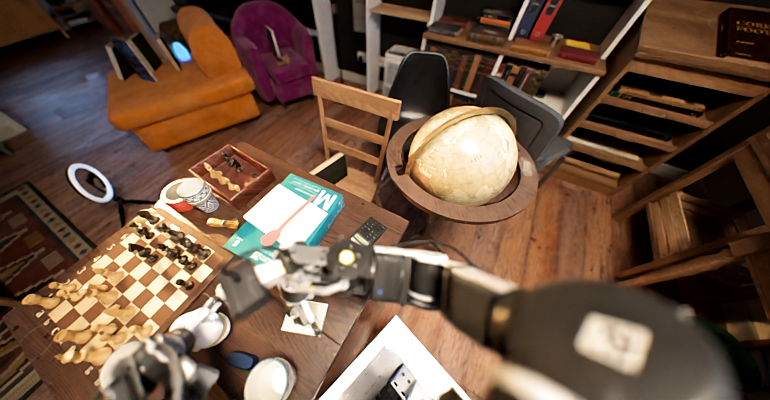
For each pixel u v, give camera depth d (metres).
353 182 1.192
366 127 2.171
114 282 0.601
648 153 1.481
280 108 2.361
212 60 1.769
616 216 1.547
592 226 1.543
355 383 0.689
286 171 0.850
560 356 0.144
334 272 0.307
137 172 1.844
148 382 0.292
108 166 1.885
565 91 1.741
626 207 1.633
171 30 2.441
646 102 1.263
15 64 2.994
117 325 0.542
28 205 1.651
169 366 0.309
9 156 1.963
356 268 0.322
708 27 1.093
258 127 2.178
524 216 1.590
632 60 1.135
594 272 1.361
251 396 0.408
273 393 0.462
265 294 0.293
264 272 0.317
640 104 1.277
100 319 0.550
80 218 1.591
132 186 1.759
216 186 0.799
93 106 2.402
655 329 0.130
